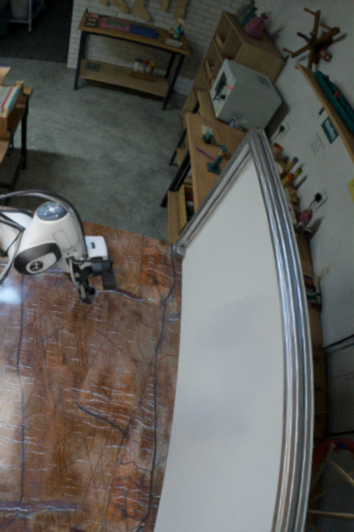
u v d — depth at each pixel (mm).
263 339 652
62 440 1091
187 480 884
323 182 1138
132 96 2776
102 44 2538
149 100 2763
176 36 2030
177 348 1160
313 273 1245
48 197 586
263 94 1313
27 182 2422
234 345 780
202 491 785
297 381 478
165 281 1230
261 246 688
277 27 1239
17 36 3205
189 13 1885
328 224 1131
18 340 1179
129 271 1242
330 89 859
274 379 591
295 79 1209
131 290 1221
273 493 516
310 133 1181
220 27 1627
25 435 1097
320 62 950
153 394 1121
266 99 1334
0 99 1506
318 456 634
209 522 708
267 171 607
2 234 727
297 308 522
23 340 1178
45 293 1222
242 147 716
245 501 596
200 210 1019
